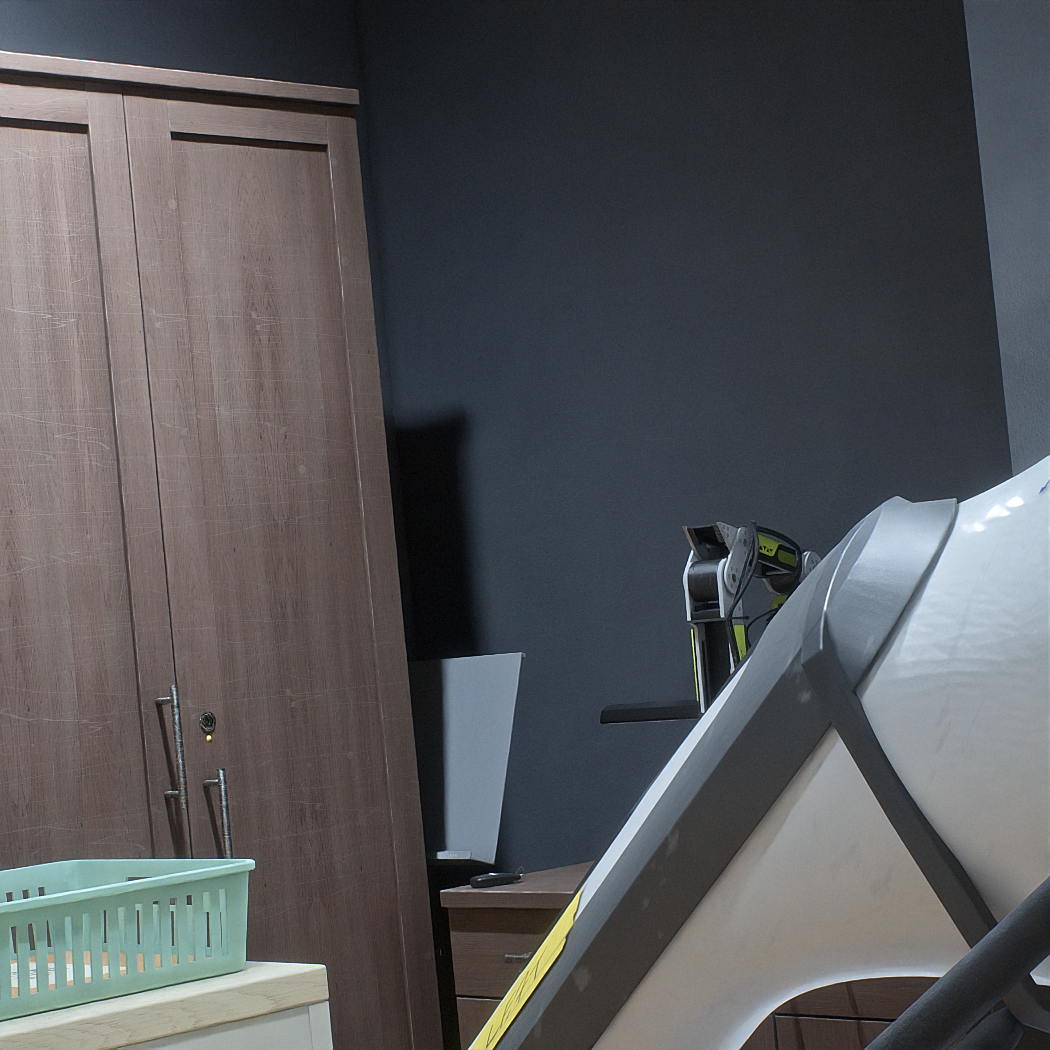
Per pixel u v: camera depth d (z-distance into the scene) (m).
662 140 3.966
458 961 3.630
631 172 4.016
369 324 3.781
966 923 0.357
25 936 1.608
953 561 0.372
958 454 3.588
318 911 3.614
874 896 0.372
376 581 3.742
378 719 3.728
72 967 1.749
